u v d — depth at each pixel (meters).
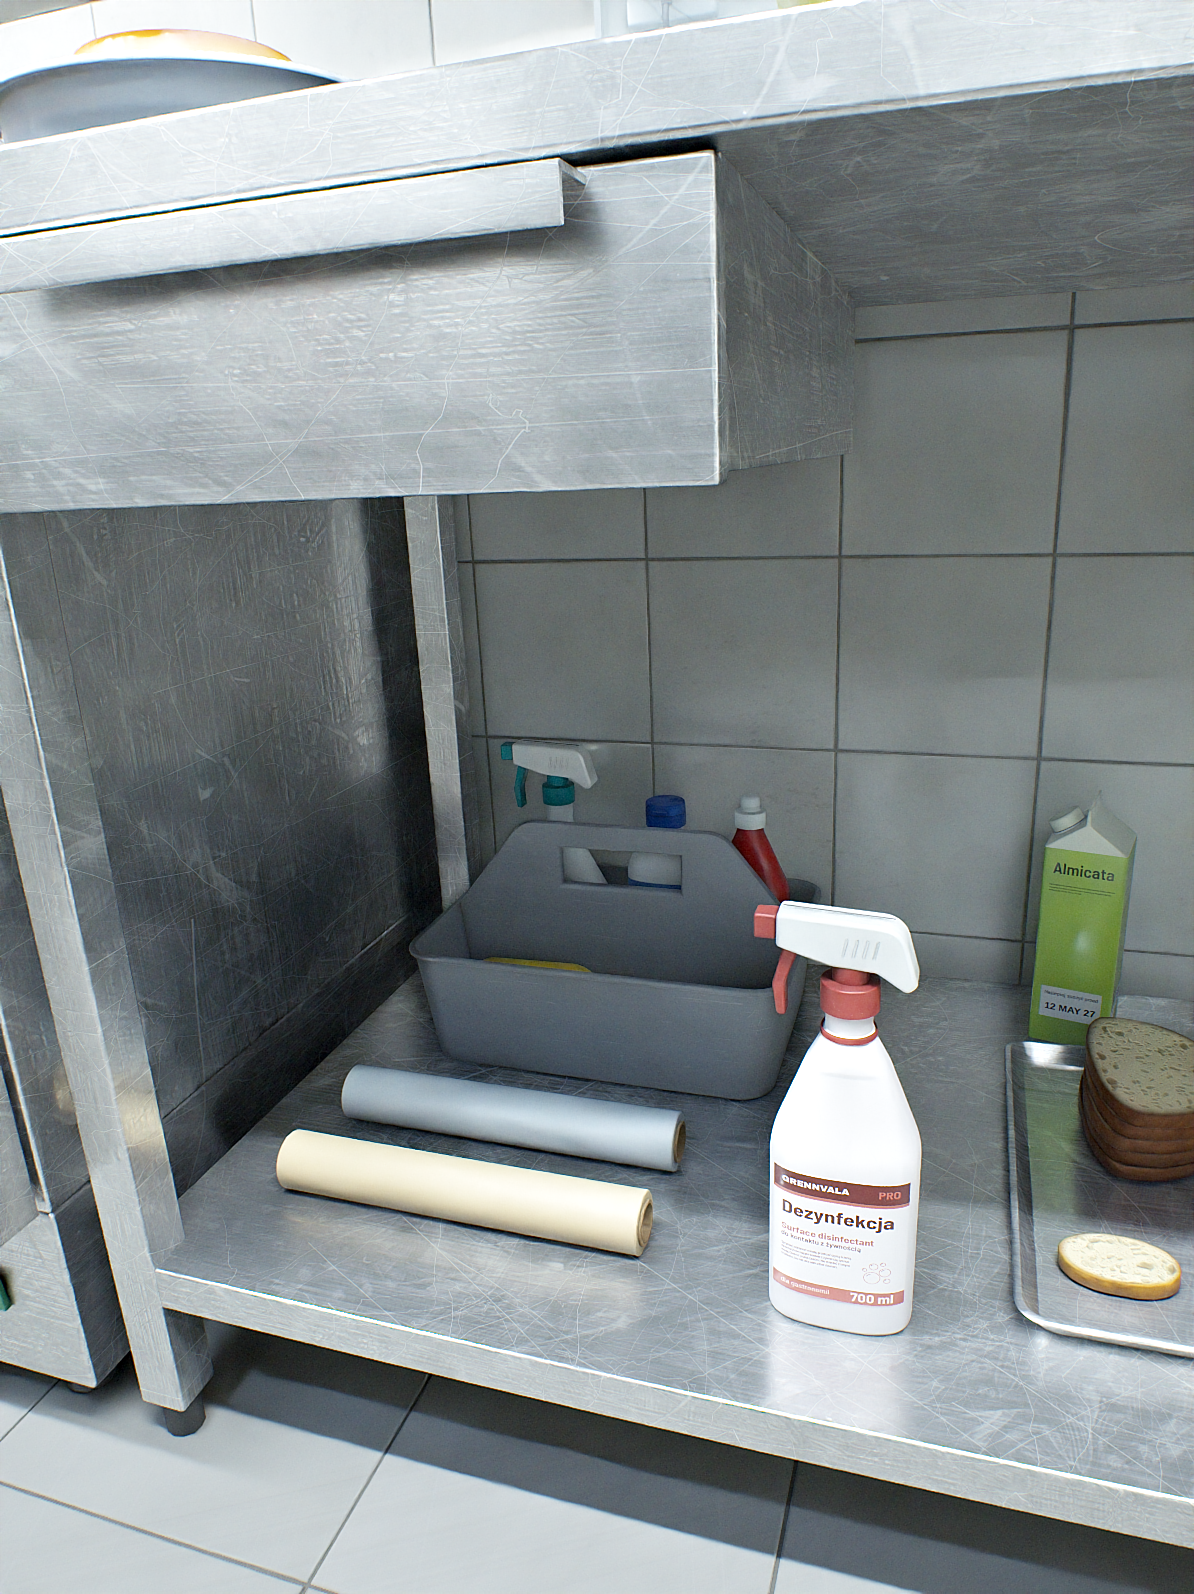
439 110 0.454
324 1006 1.121
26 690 0.655
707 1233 0.803
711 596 1.154
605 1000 0.963
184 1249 0.810
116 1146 0.757
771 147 0.451
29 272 0.507
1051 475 1.018
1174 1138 0.811
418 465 0.512
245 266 0.508
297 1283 0.772
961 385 1.019
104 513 0.797
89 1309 0.825
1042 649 1.068
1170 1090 0.833
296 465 0.532
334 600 1.096
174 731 0.883
